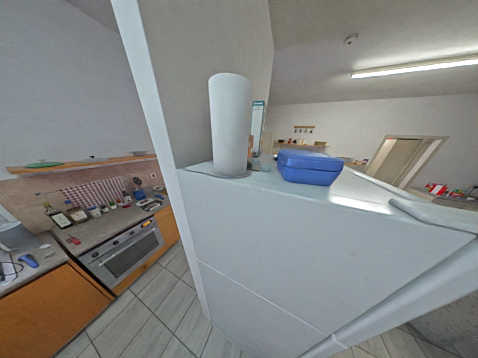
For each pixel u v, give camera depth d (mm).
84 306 975
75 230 1041
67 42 942
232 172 296
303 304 338
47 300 793
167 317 1138
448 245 153
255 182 271
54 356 910
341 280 248
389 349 1026
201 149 492
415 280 197
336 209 194
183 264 1614
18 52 789
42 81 882
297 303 349
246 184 257
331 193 233
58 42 908
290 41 1154
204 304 968
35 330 772
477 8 806
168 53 299
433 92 2032
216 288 595
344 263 229
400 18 895
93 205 1231
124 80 1292
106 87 1181
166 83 309
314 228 226
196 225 419
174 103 341
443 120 2222
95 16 1008
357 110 2643
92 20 1028
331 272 250
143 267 1407
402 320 225
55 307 831
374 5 821
